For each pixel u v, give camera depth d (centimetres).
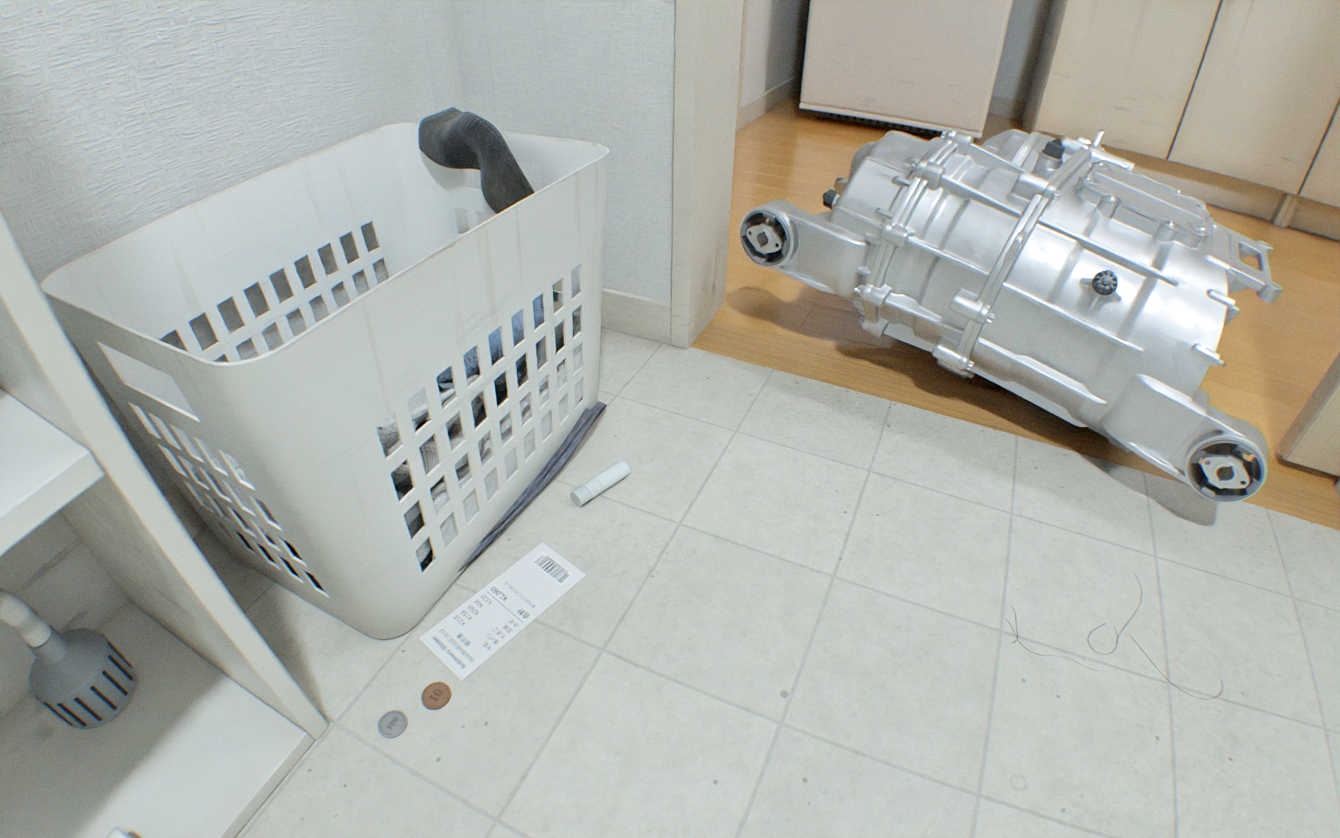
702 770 44.8
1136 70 135.4
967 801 42.7
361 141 63.0
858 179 72.3
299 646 50.9
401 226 71.1
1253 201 142.5
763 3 161.4
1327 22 110.5
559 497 65.3
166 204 48.8
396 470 49.8
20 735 40.3
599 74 69.3
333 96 60.9
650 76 67.2
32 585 42.5
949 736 46.6
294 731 43.7
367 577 45.6
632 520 63.2
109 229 44.9
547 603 55.5
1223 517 64.1
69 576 45.5
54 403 24.8
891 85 162.2
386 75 66.1
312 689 48.0
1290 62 118.8
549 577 57.6
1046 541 61.7
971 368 72.8
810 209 126.4
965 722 47.5
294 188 57.5
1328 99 118.8
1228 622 53.7
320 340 34.2
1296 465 70.9
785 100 200.1
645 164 73.8
